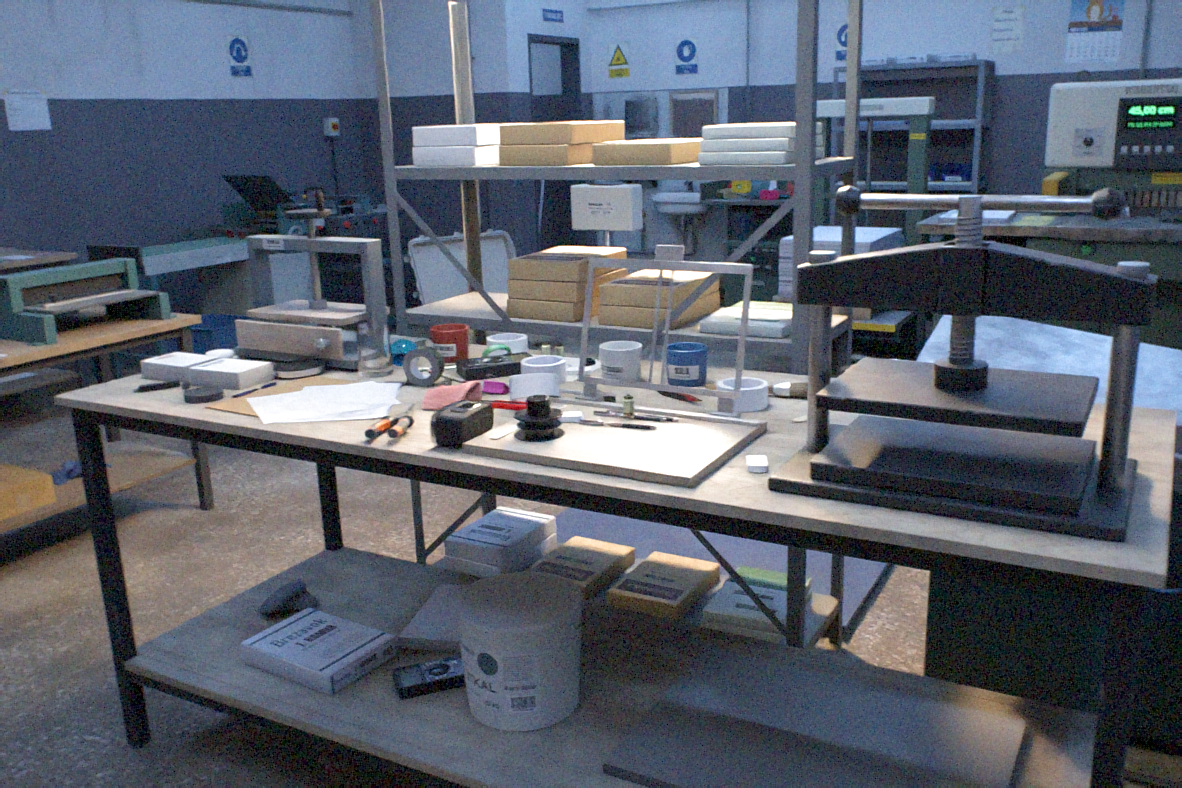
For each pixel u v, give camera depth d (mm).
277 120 7499
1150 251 4770
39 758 2515
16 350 3404
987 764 1953
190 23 6773
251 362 2397
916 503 1492
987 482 1466
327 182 7998
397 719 2202
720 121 8064
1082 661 2431
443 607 2637
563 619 2107
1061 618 2431
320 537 3810
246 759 2486
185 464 4013
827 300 1611
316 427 2009
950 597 2549
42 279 3607
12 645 3075
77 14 6088
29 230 5967
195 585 3441
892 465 1548
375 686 2334
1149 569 1293
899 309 1562
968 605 2532
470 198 3162
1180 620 2304
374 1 2700
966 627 2548
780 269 5768
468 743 2110
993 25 6983
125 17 6361
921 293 1539
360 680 2361
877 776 1928
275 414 2091
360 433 1961
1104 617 2382
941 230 5160
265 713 2256
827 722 2103
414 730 2161
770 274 7475
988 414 1437
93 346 3563
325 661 2343
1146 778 2298
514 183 7679
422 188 8091
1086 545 1369
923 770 1941
